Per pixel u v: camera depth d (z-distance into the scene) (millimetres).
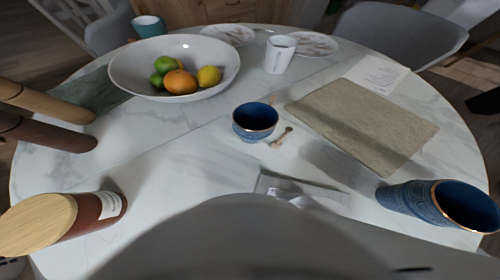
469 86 1517
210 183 288
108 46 555
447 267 56
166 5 1029
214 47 396
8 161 1025
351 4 2469
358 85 430
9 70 1484
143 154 315
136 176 291
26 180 283
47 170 293
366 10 647
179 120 360
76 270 221
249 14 1414
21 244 159
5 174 982
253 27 592
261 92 413
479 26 1598
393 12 626
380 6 627
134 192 277
